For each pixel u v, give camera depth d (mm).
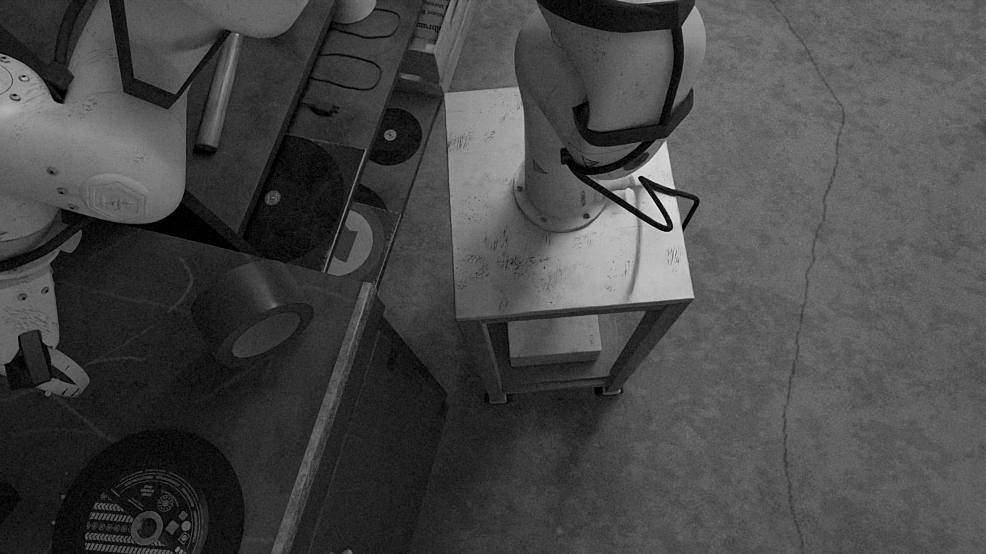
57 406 746
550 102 584
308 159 1379
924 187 1751
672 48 450
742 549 1486
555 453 1576
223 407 735
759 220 1744
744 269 1702
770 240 1725
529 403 1618
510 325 1356
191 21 440
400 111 1821
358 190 1748
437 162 1852
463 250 847
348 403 804
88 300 786
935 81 1854
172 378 749
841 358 1615
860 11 1944
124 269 797
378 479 1047
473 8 1908
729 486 1532
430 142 1874
